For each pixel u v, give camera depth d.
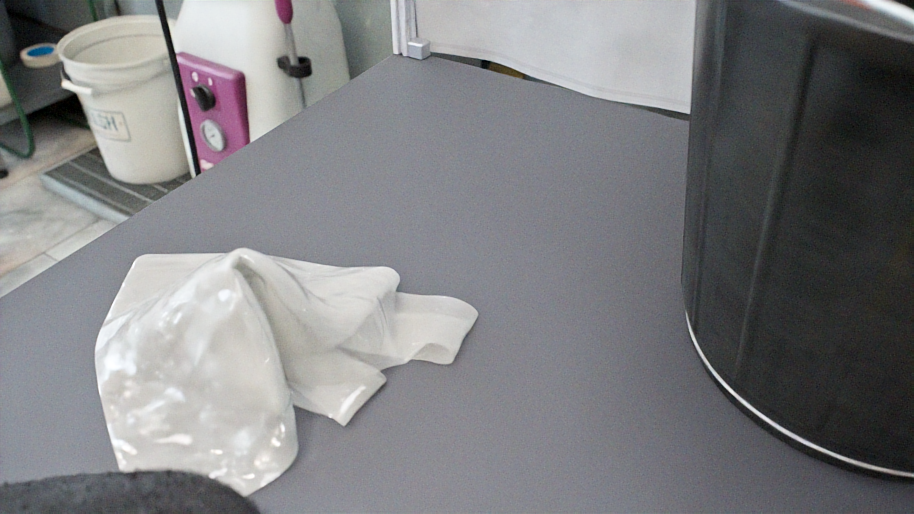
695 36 0.415
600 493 0.427
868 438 0.403
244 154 0.712
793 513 0.417
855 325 0.359
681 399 0.480
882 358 0.364
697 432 0.460
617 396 0.482
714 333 0.454
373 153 0.713
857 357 0.372
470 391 0.485
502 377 0.495
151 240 0.610
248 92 1.512
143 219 0.632
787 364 0.406
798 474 0.436
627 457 0.446
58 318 0.539
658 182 0.673
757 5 0.299
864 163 0.310
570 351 0.513
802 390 0.409
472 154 0.711
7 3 2.591
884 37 0.262
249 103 1.523
